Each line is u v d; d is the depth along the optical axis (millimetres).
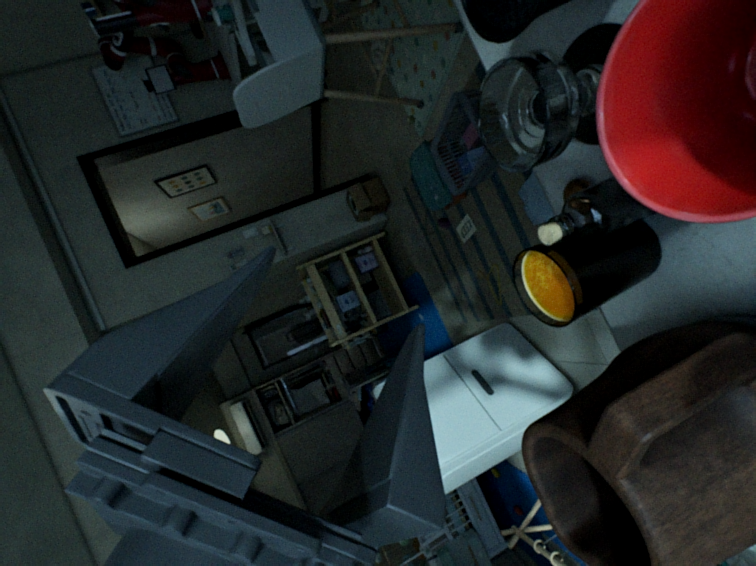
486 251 2023
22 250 2642
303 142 4430
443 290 2862
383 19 2003
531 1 215
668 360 233
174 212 4685
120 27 1934
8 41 2720
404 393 141
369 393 4456
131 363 108
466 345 2038
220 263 3069
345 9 2381
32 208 2723
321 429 6607
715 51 194
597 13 269
